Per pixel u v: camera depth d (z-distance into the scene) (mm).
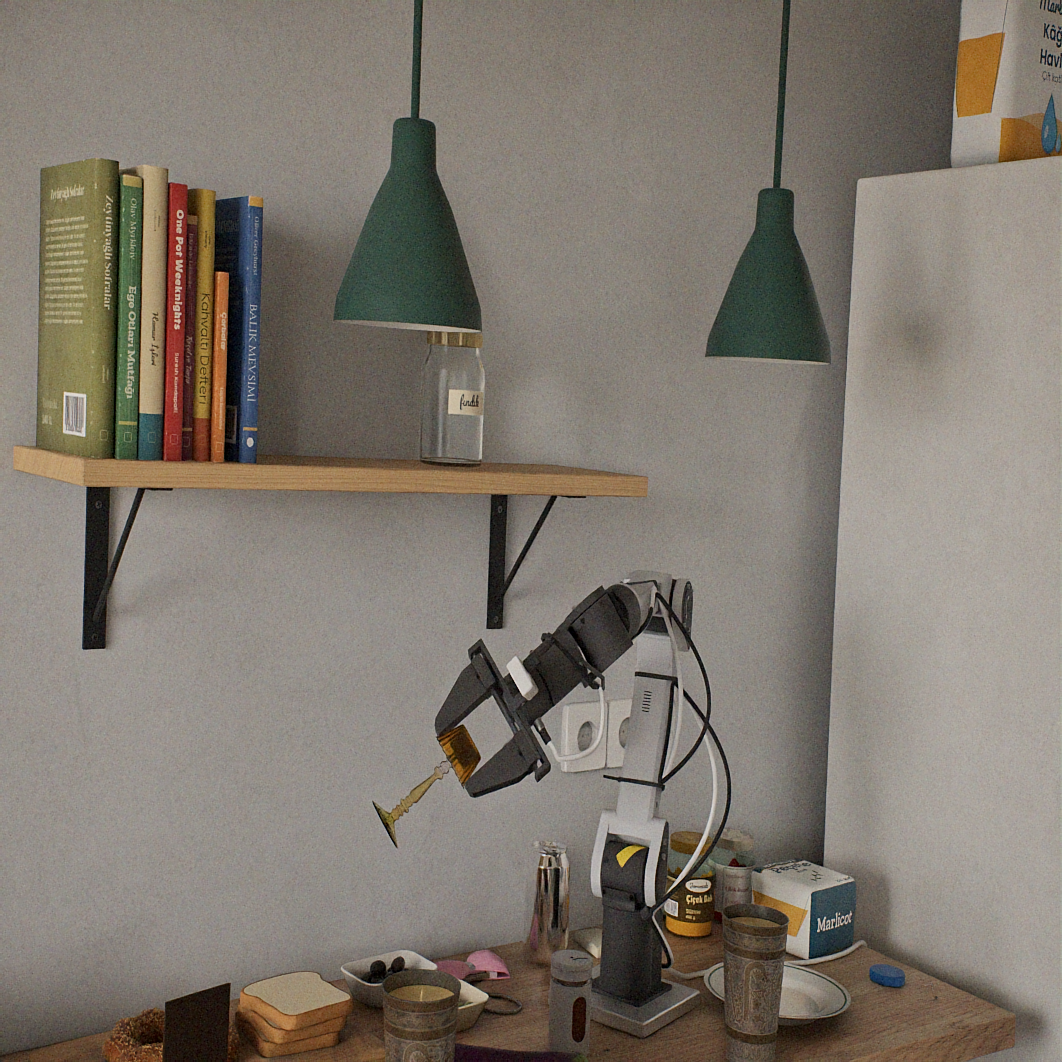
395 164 1691
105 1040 1759
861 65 2617
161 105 1874
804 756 2642
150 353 1674
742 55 2451
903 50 2678
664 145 2364
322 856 2074
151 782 1919
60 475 1667
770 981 1900
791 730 2619
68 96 1807
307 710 2046
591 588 2331
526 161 2207
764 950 1892
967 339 2363
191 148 1900
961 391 2371
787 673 2604
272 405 1986
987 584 2332
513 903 2277
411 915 2168
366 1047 1837
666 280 2384
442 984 1663
